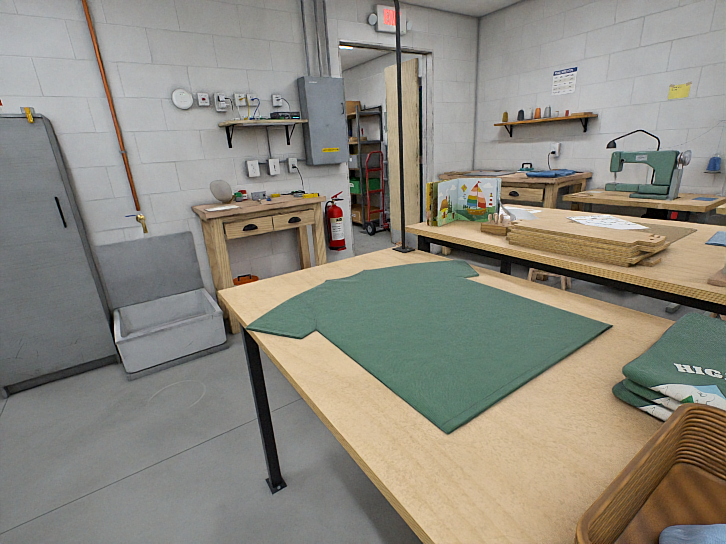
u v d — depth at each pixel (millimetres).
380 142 5503
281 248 3148
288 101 2888
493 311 912
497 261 3847
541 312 891
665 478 444
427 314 919
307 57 2842
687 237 1158
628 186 2717
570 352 719
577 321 838
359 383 675
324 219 3319
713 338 643
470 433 543
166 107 2444
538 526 408
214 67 2547
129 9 2221
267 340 851
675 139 2711
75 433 1766
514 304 943
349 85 5911
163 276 2670
